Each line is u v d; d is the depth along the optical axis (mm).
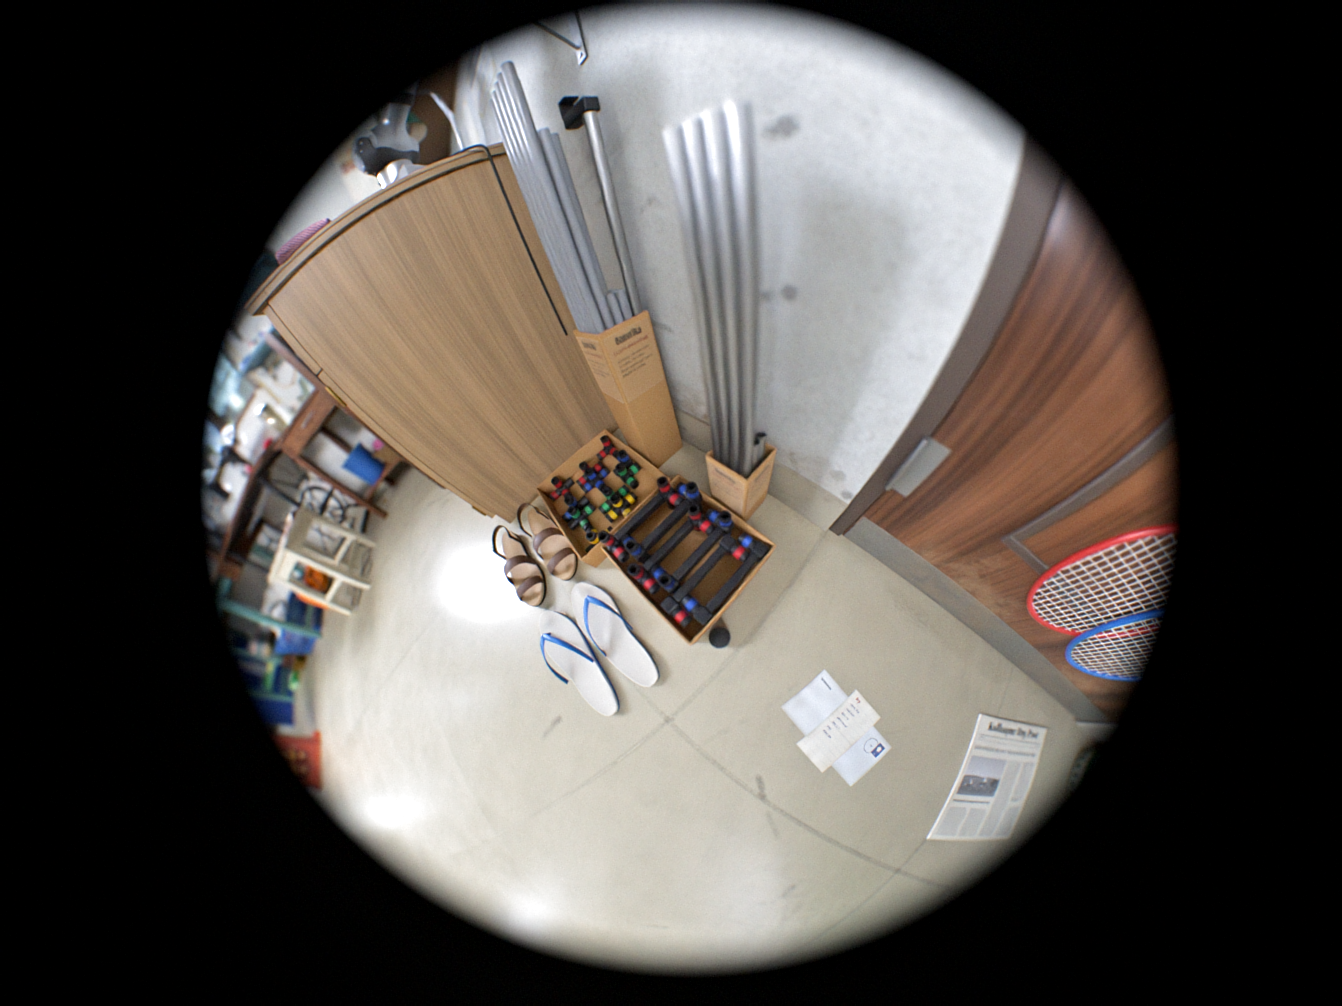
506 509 553
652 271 291
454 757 218
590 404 598
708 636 353
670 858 134
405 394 250
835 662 313
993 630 203
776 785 209
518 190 183
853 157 62
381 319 156
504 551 508
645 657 359
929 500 229
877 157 53
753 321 166
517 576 474
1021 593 144
